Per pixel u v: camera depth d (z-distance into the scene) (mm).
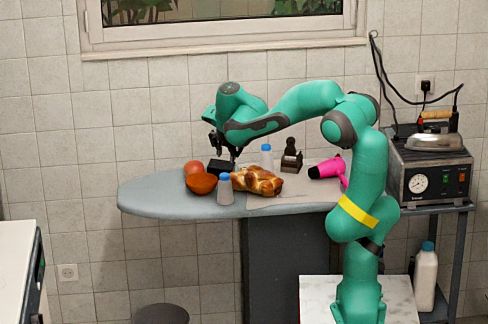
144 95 3434
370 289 2798
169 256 3762
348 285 2809
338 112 2553
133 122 3478
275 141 3579
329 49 3430
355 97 2630
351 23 3405
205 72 3419
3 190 3547
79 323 3866
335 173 3385
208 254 3779
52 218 3625
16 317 2202
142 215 3234
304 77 3471
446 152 3279
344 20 3397
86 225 3656
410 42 3451
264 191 3243
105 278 3777
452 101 3584
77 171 3545
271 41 3410
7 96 3375
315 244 3401
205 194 3311
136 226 3682
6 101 3383
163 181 3418
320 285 3019
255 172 3354
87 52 3354
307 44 3393
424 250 3515
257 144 3576
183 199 3286
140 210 3231
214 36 3380
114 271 3767
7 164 3499
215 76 3431
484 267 3965
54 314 3832
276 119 2706
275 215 3326
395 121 3353
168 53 3351
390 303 2912
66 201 3598
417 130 3453
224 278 3839
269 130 2745
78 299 3810
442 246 3888
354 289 2798
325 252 3422
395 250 3870
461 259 3428
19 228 2601
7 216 3600
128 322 3889
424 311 3593
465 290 4011
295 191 3320
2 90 3362
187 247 3751
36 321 2320
